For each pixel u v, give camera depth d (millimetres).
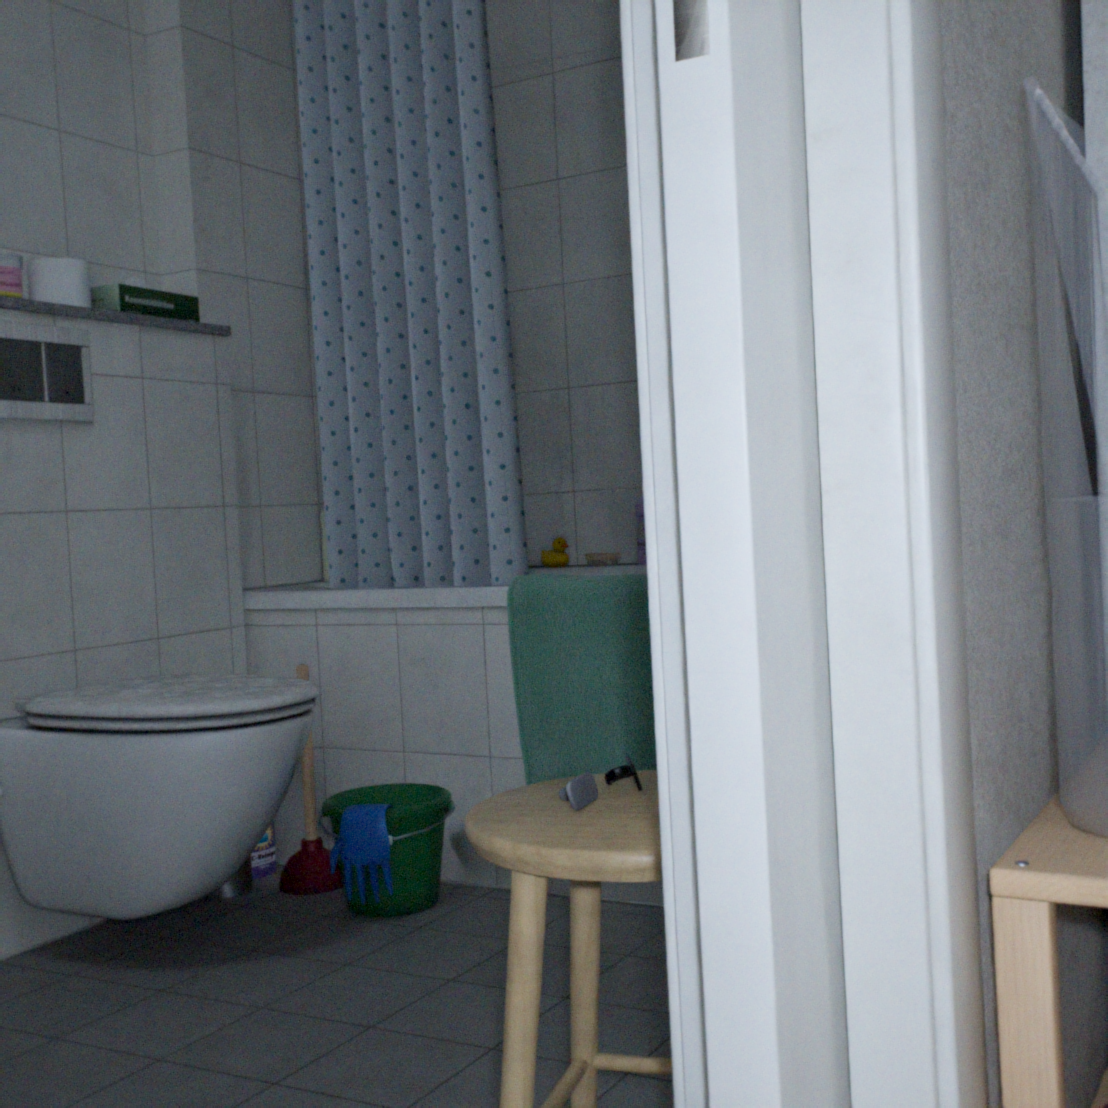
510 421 2673
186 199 2877
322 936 2348
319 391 2828
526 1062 1114
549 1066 1753
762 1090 666
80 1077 1803
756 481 661
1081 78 1240
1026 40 1018
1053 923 751
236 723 2080
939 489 718
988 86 901
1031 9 1038
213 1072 1793
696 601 670
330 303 2845
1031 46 1035
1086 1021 1109
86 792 2141
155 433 2652
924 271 704
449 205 2692
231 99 2985
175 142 2884
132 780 2101
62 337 2449
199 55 2905
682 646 765
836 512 717
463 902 2507
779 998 665
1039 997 747
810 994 703
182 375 2719
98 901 2206
